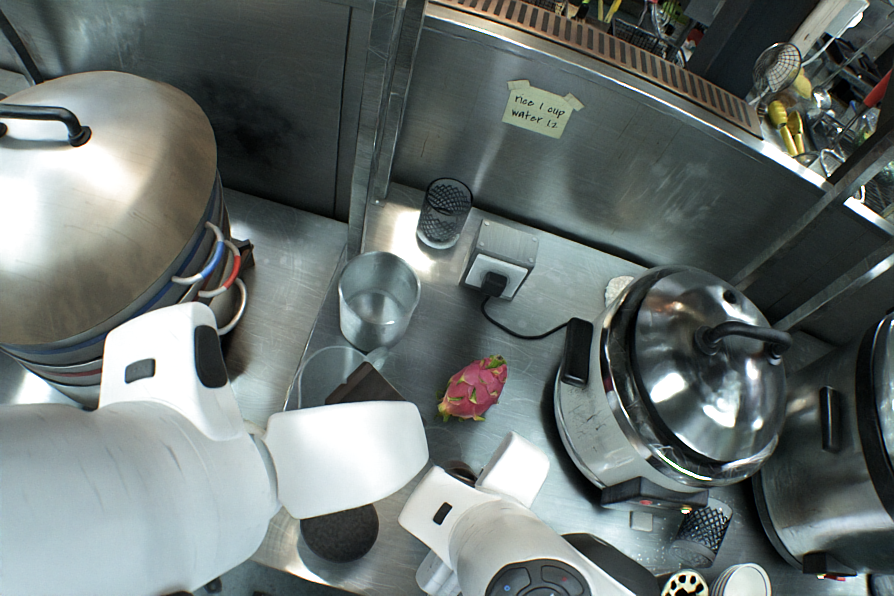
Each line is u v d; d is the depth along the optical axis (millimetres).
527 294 935
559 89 736
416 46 667
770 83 1000
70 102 517
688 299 639
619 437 639
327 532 622
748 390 582
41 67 852
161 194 557
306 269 1062
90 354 563
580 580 297
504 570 305
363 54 753
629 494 660
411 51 665
